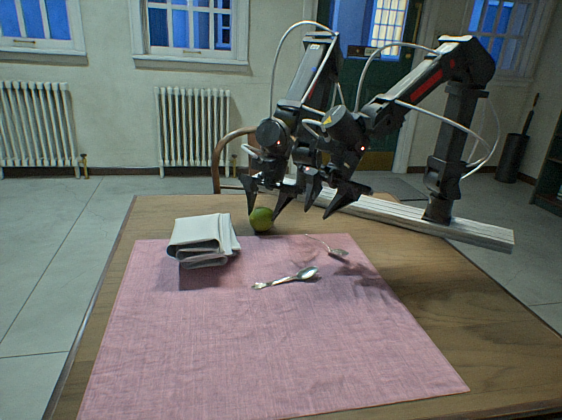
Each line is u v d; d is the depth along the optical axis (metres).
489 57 0.815
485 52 0.805
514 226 2.933
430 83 0.805
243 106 3.386
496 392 0.540
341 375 0.548
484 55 0.808
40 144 3.102
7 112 2.892
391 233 0.982
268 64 3.288
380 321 0.661
